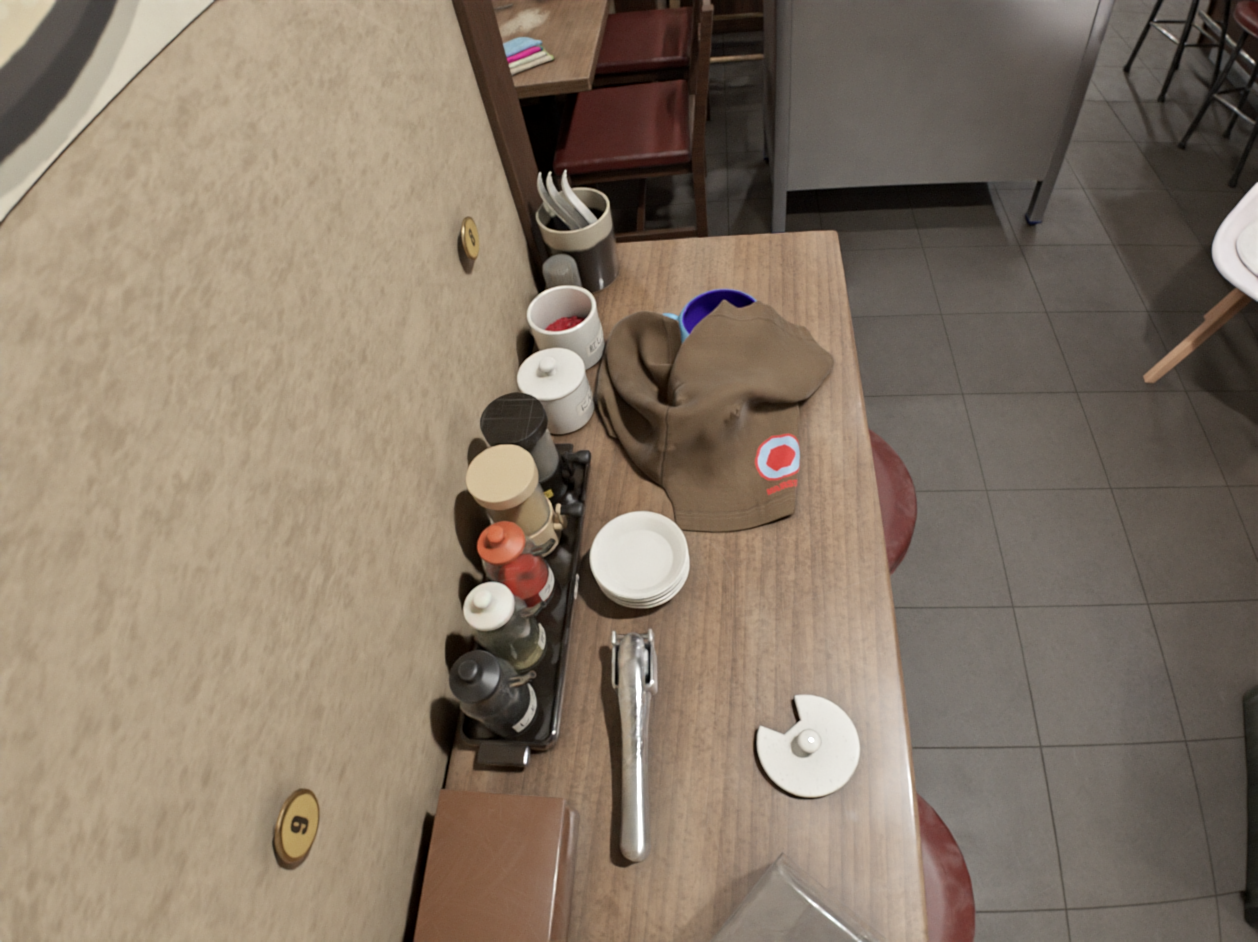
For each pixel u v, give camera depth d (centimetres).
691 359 72.2
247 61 35.4
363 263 48.6
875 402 179.3
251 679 36.2
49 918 22.4
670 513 69.5
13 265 22.8
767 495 68.3
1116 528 150.6
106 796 26.2
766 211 229.2
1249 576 139.1
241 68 34.9
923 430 172.5
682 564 61.6
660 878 51.5
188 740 31.3
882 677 57.8
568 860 50.5
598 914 50.6
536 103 279.6
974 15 158.0
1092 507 154.3
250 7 35.2
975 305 193.7
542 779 56.9
